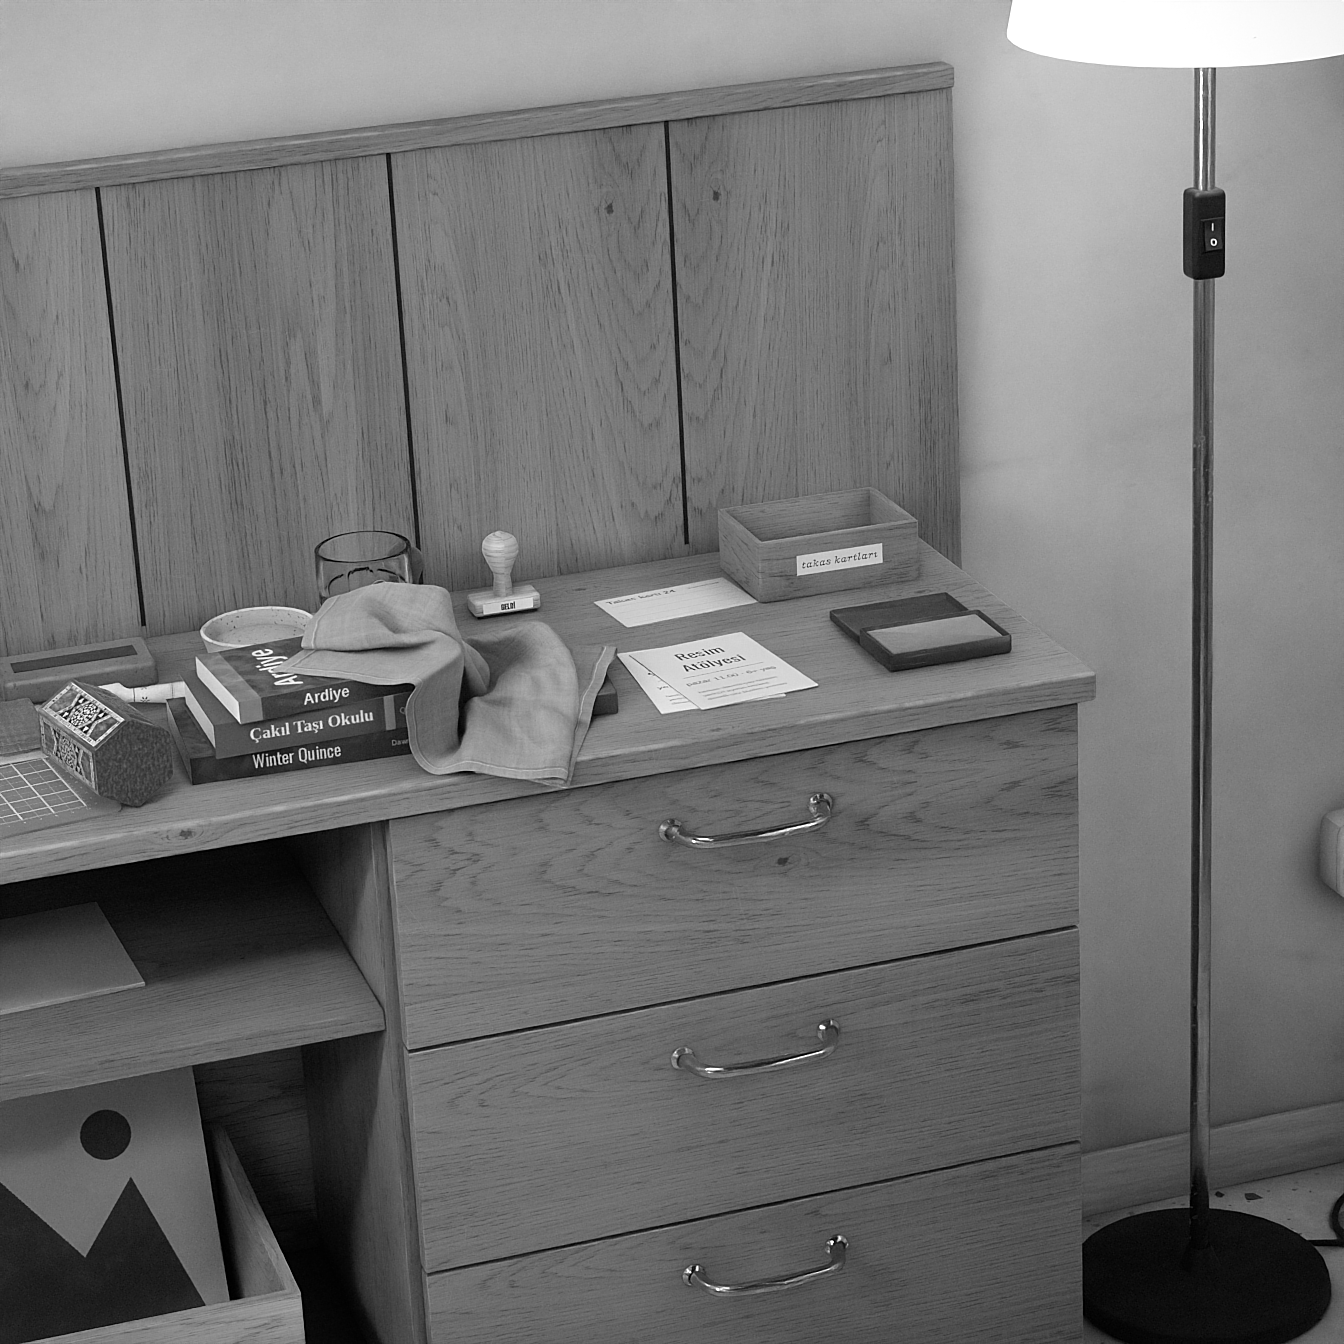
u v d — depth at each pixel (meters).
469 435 3.166
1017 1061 3.053
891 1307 3.094
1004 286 3.306
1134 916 3.575
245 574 3.143
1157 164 3.315
